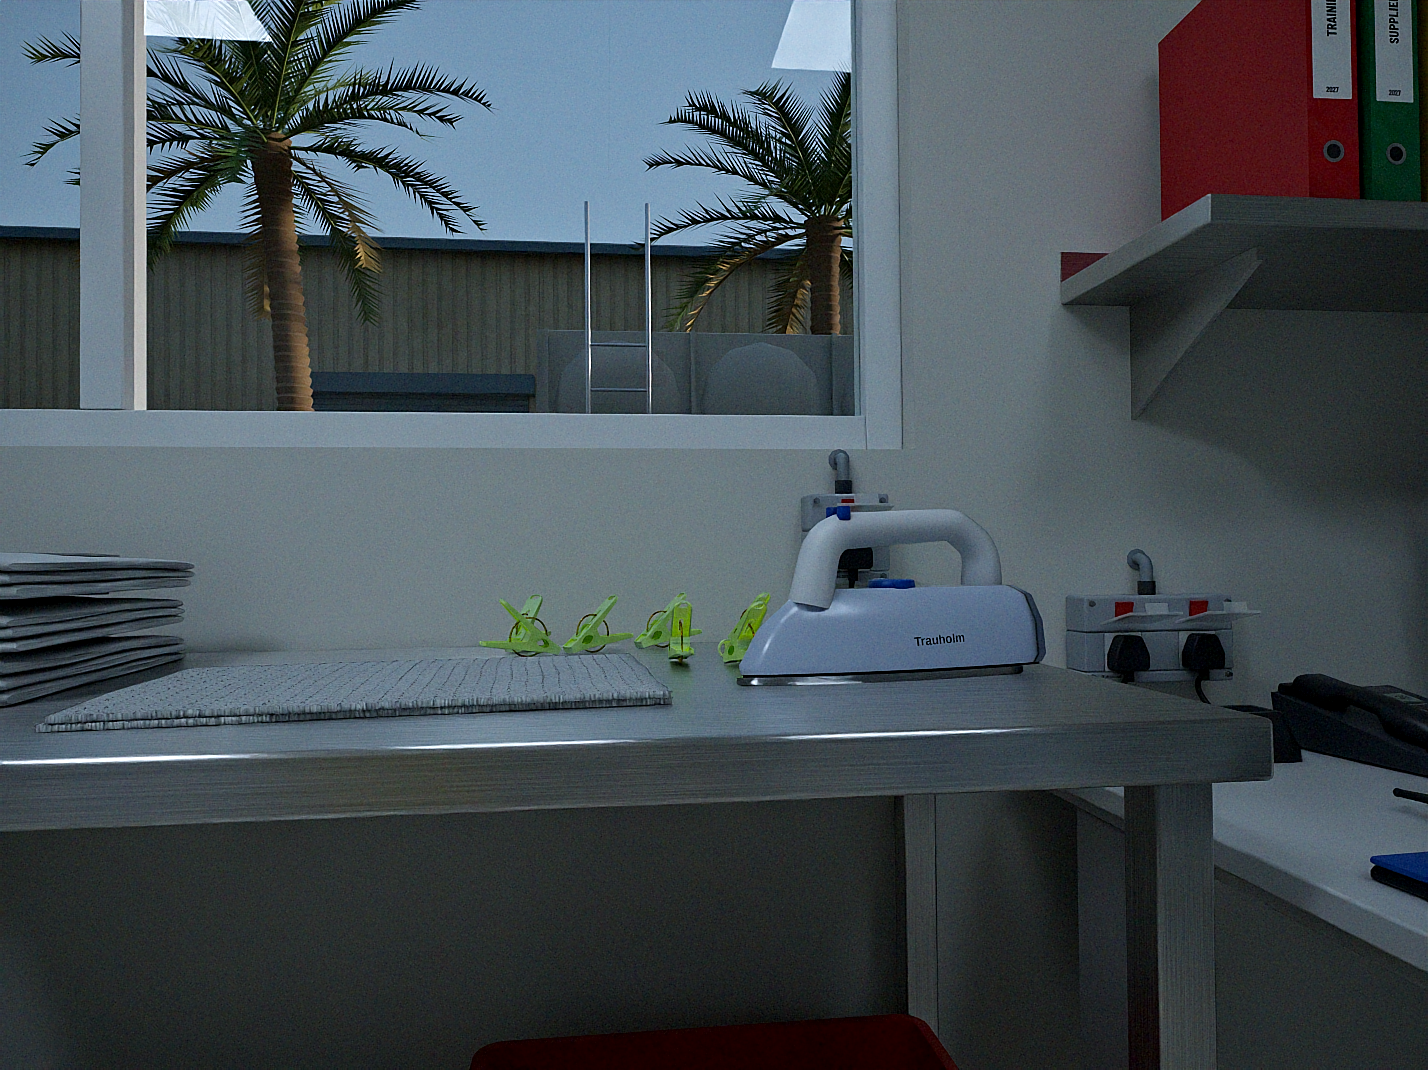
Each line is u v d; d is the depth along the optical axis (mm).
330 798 509
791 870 1154
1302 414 1245
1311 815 815
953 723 567
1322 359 1250
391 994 1097
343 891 1092
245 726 581
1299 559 1241
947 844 1178
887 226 1230
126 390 1124
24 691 688
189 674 767
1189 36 1144
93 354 1113
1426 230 940
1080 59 1217
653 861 1135
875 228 1228
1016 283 1202
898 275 1230
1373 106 952
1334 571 1247
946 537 829
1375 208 931
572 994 1121
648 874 1134
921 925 1095
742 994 1145
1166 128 1195
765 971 1149
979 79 1201
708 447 1197
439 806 516
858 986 1162
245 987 1078
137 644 878
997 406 1196
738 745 536
